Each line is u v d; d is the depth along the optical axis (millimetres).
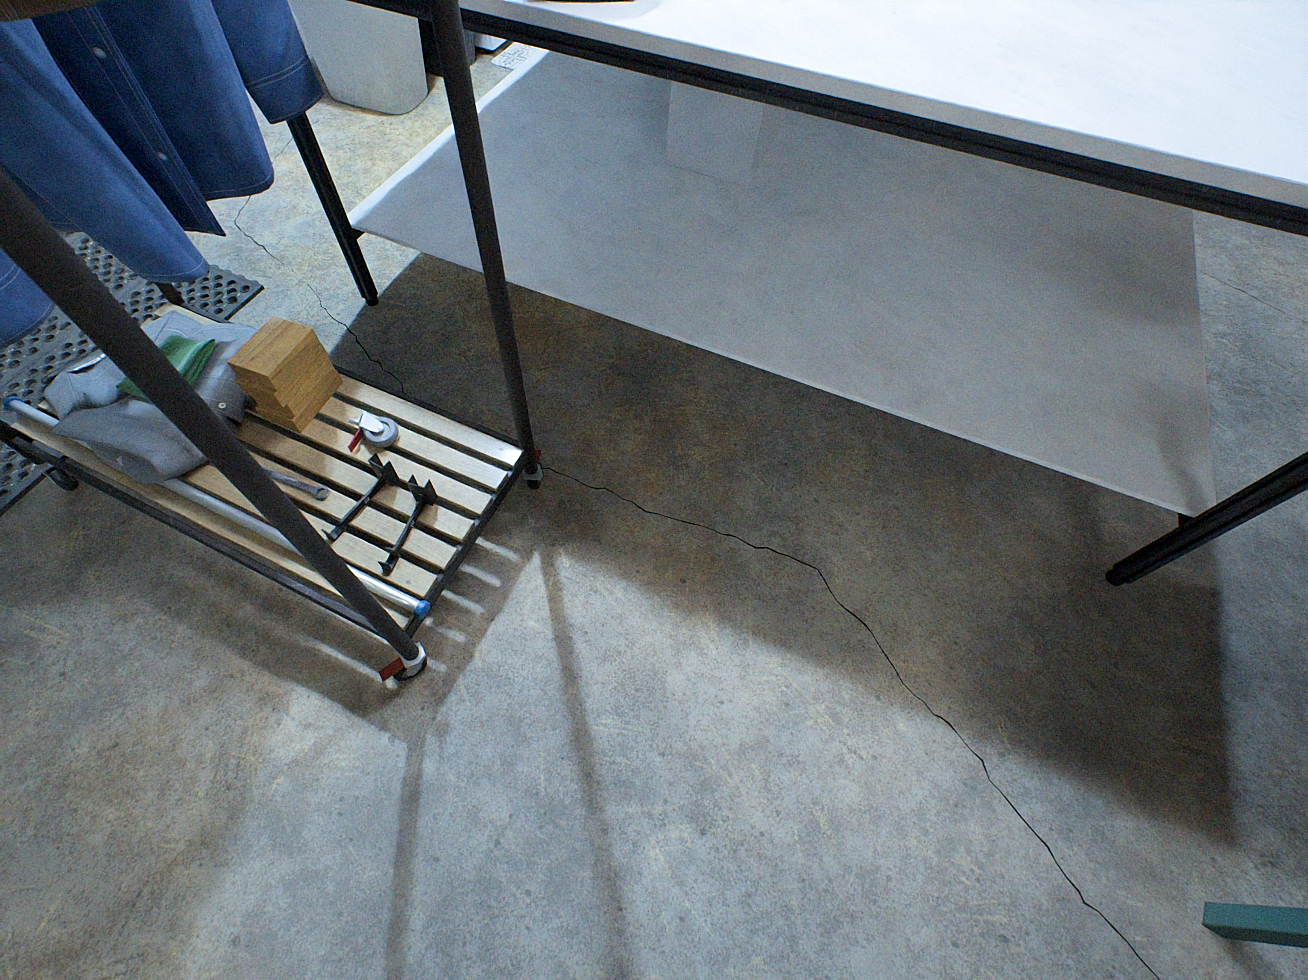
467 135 660
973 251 1409
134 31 768
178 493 1075
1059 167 719
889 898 932
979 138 737
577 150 1605
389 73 1989
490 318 1588
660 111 1718
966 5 851
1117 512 1306
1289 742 1062
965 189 1540
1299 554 1259
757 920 915
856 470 1352
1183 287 1354
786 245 1409
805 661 1124
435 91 2204
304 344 1104
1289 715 1087
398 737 1042
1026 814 996
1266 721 1081
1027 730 1066
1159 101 716
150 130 783
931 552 1247
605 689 1091
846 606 1182
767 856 959
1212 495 1062
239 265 1682
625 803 995
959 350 1239
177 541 1232
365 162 1957
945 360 1223
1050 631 1162
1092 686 1108
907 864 956
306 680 1091
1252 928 849
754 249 1400
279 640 1128
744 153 1467
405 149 2001
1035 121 688
